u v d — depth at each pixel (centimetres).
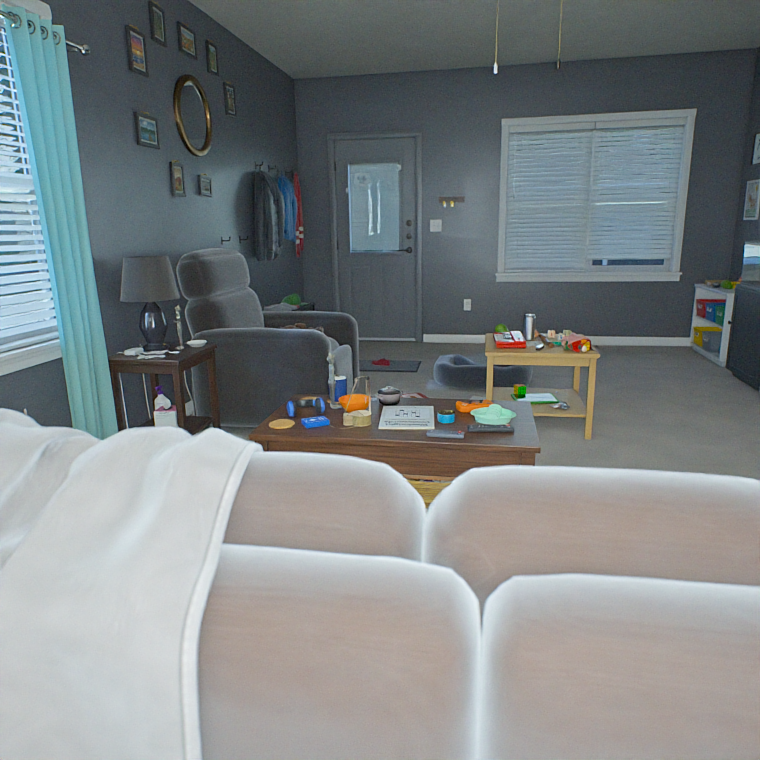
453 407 252.8
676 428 360.0
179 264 351.6
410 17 430.6
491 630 68.1
